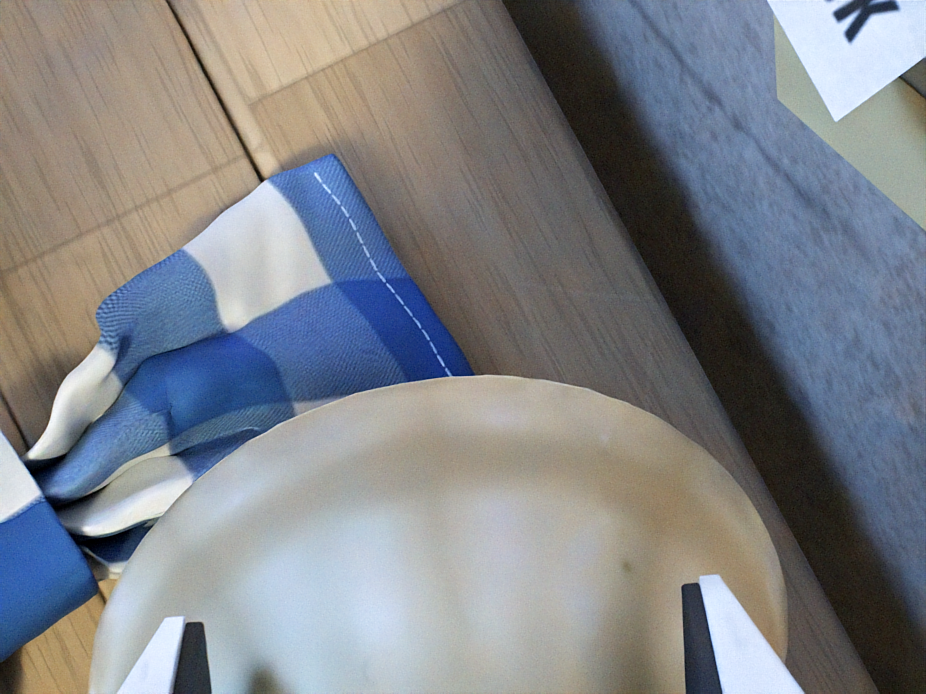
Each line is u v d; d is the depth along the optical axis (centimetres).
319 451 26.4
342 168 34.2
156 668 24.8
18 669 32.2
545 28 39.5
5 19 34.5
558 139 35.9
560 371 35.0
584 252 35.5
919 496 34.8
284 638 26.2
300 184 34.0
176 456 32.3
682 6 34.8
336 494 26.3
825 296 34.7
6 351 33.3
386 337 33.5
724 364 38.9
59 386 33.3
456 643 25.6
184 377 31.8
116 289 33.8
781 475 38.8
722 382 39.3
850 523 37.2
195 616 26.8
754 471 35.3
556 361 35.0
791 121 33.4
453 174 35.4
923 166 30.4
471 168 35.5
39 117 34.2
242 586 26.5
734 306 37.6
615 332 35.3
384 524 26.2
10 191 33.9
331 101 35.2
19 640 31.0
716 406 35.4
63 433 31.6
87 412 31.9
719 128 35.4
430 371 33.7
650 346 35.4
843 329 34.7
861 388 34.9
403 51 35.7
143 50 34.8
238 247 33.1
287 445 26.5
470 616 25.8
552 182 35.7
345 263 33.9
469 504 26.3
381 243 34.2
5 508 31.2
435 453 26.4
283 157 34.9
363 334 33.4
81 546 31.5
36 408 33.2
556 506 26.6
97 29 34.8
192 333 32.7
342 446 26.4
